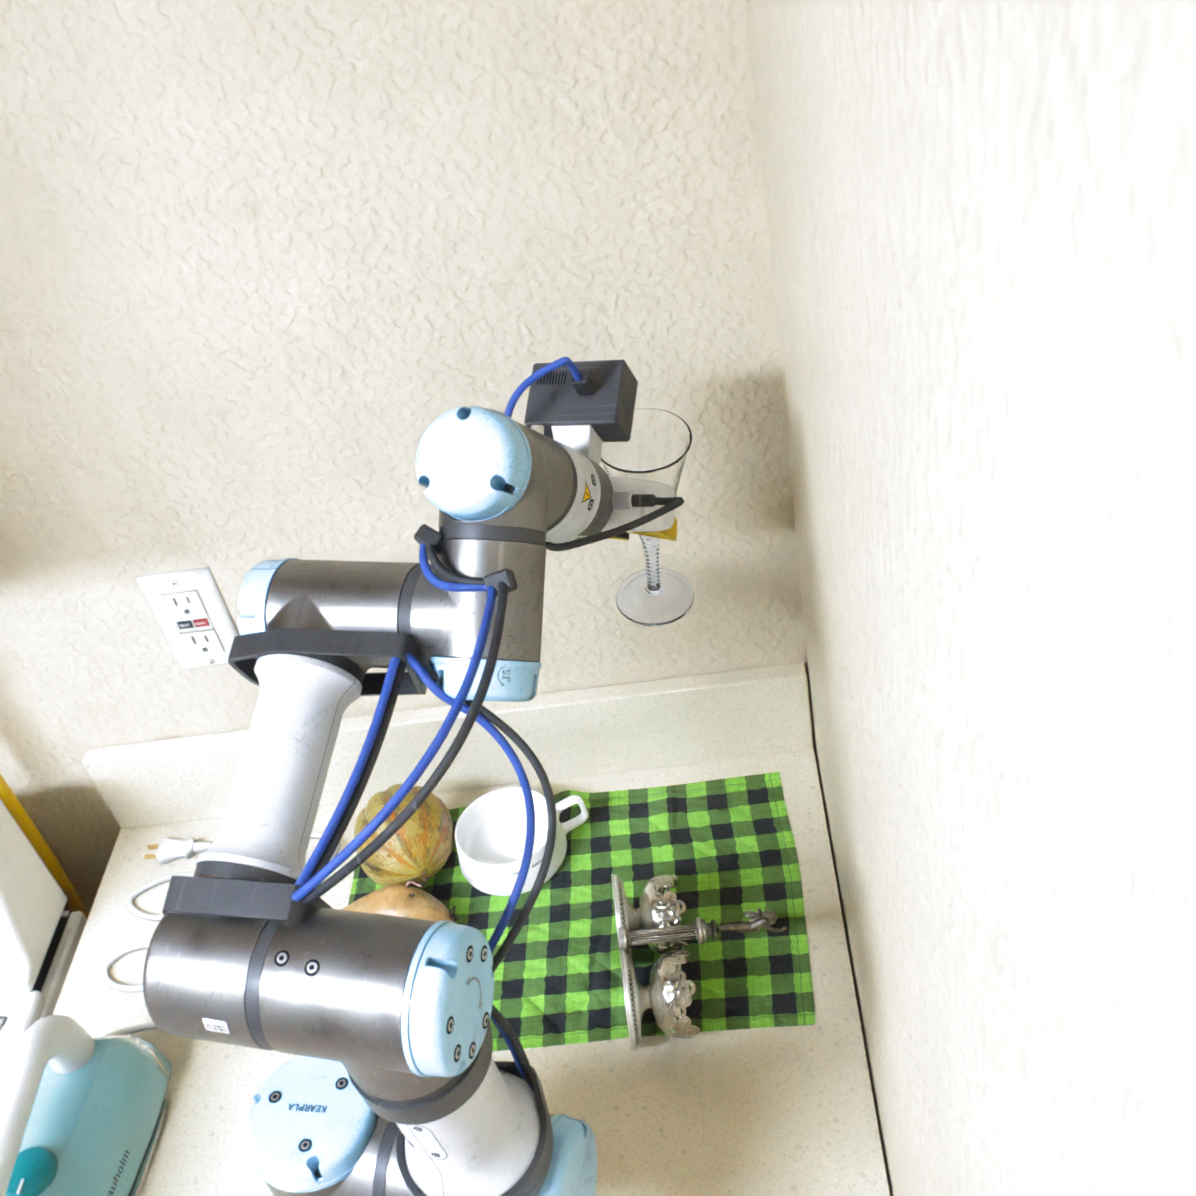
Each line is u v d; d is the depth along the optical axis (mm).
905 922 590
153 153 955
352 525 1166
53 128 945
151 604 1219
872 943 837
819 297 619
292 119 939
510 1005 1141
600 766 1325
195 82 923
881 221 381
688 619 1230
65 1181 1009
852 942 1091
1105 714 205
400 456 1119
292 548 1183
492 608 709
